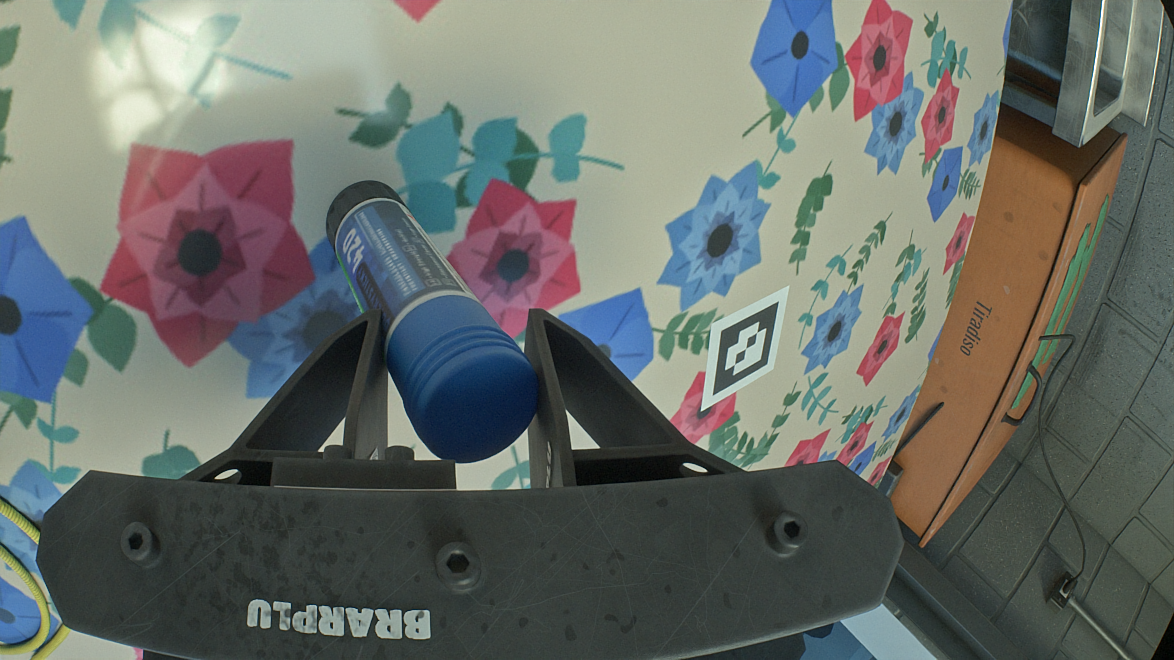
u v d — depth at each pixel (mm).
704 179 244
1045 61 575
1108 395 948
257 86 138
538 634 54
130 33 109
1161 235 724
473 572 55
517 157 194
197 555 52
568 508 64
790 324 341
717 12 204
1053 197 587
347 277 148
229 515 56
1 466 131
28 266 117
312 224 168
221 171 144
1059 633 857
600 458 104
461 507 62
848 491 69
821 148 277
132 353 151
